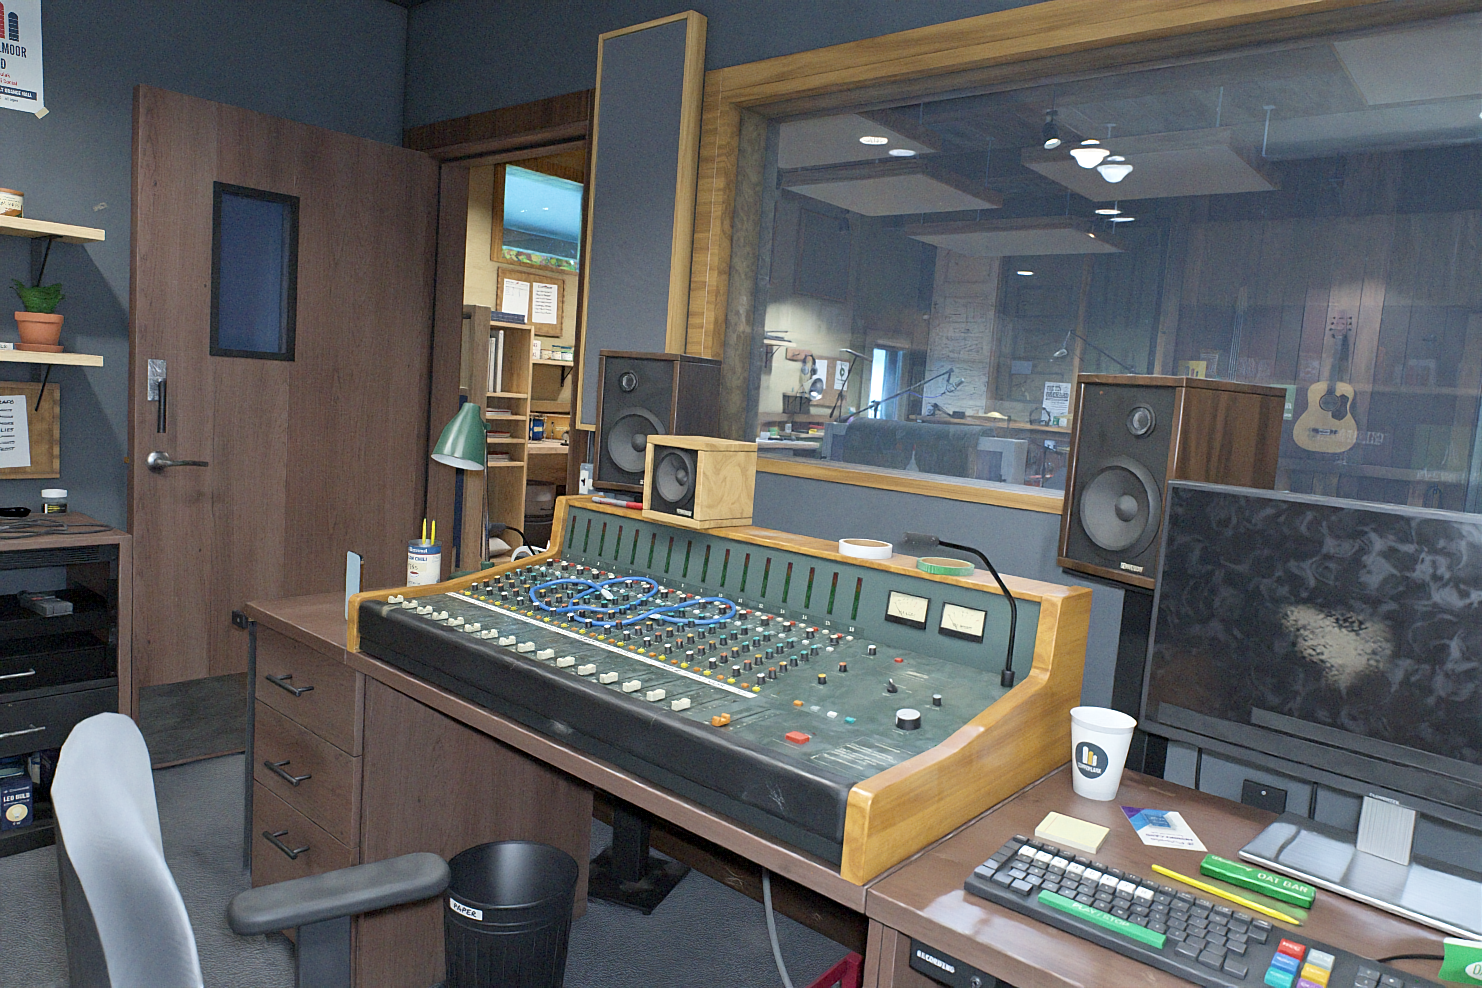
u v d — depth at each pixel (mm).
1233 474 1556
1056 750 1487
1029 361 10213
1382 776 1196
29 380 2753
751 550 1825
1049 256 10039
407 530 3502
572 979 2125
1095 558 1622
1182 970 952
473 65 3212
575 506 2154
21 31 2638
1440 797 1154
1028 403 10234
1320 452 6823
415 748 1964
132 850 641
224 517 3039
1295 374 7026
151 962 605
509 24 3081
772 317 9133
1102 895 1059
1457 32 3569
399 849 1964
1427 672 1163
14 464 2740
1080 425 1649
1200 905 1050
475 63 3204
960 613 1542
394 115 3474
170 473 2911
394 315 3366
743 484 1934
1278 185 6113
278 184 3034
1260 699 1294
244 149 2949
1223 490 1322
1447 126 5760
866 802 1085
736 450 1908
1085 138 7133
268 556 3153
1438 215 6445
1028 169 7464
